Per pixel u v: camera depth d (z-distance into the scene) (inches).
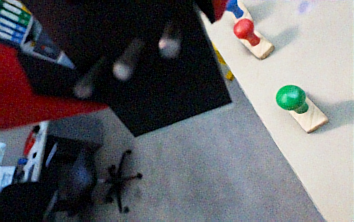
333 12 10.91
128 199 79.10
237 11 14.36
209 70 2.64
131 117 3.18
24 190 68.46
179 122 3.20
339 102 9.56
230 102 2.92
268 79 12.51
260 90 12.69
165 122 3.21
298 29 12.05
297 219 38.44
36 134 102.95
